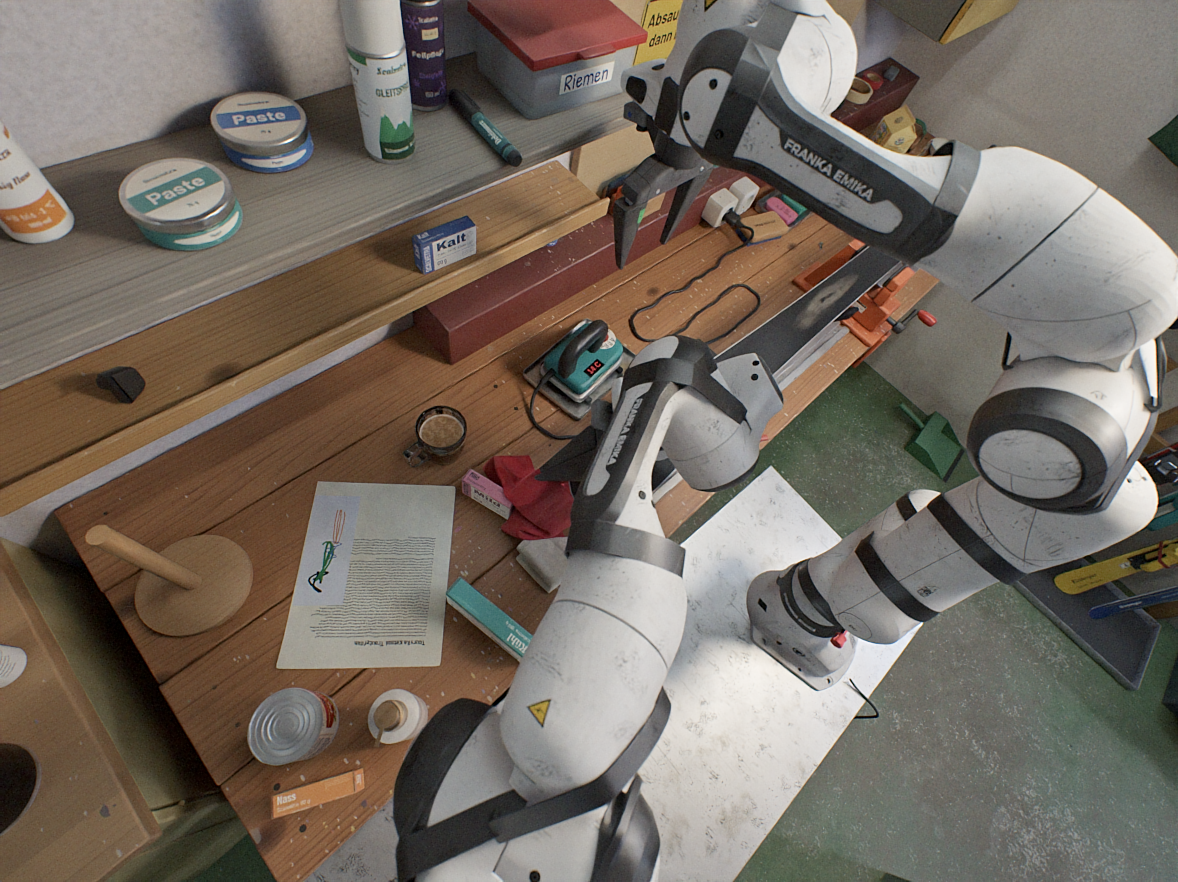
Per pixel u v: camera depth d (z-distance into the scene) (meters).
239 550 0.786
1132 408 0.425
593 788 0.366
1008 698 1.833
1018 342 0.474
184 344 0.677
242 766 0.686
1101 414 0.412
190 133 0.548
